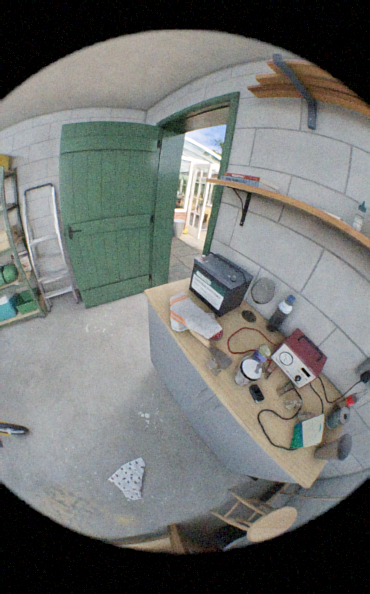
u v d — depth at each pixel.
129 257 1.703
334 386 0.421
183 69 0.279
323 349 0.485
